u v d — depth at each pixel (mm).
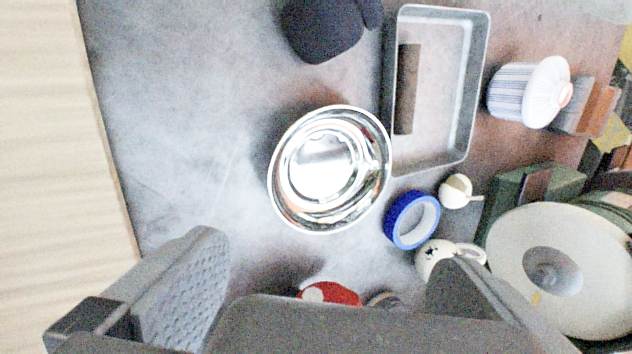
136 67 192
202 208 257
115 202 206
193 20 196
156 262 66
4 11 138
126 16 178
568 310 316
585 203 363
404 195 369
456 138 363
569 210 304
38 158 173
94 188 196
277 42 228
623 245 257
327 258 359
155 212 239
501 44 345
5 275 189
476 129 390
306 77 251
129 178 219
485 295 68
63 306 217
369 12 195
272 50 229
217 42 209
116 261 223
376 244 392
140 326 51
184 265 67
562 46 408
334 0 177
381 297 438
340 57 258
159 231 247
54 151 176
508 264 388
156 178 228
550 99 300
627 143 640
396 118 294
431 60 301
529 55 379
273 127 256
